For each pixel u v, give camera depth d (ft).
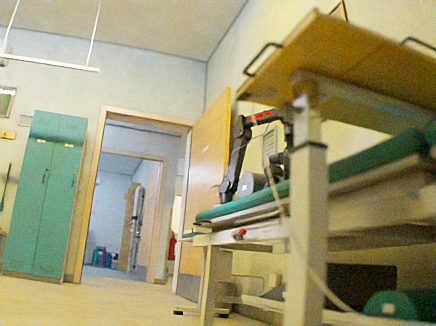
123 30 14.492
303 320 1.998
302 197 2.308
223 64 13.590
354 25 2.039
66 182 12.011
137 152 20.226
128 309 7.684
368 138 5.235
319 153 2.341
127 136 20.450
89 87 14.774
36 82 14.502
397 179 2.144
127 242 31.164
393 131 3.327
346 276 3.294
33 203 11.651
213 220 5.312
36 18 14.271
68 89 14.616
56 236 11.462
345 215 2.650
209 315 5.271
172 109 15.037
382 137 4.904
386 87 2.584
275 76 2.748
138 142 20.444
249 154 9.980
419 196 1.917
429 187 1.844
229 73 12.743
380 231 3.027
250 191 4.811
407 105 2.690
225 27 13.376
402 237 3.049
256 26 10.721
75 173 12.135
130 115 14.696
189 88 15.445
